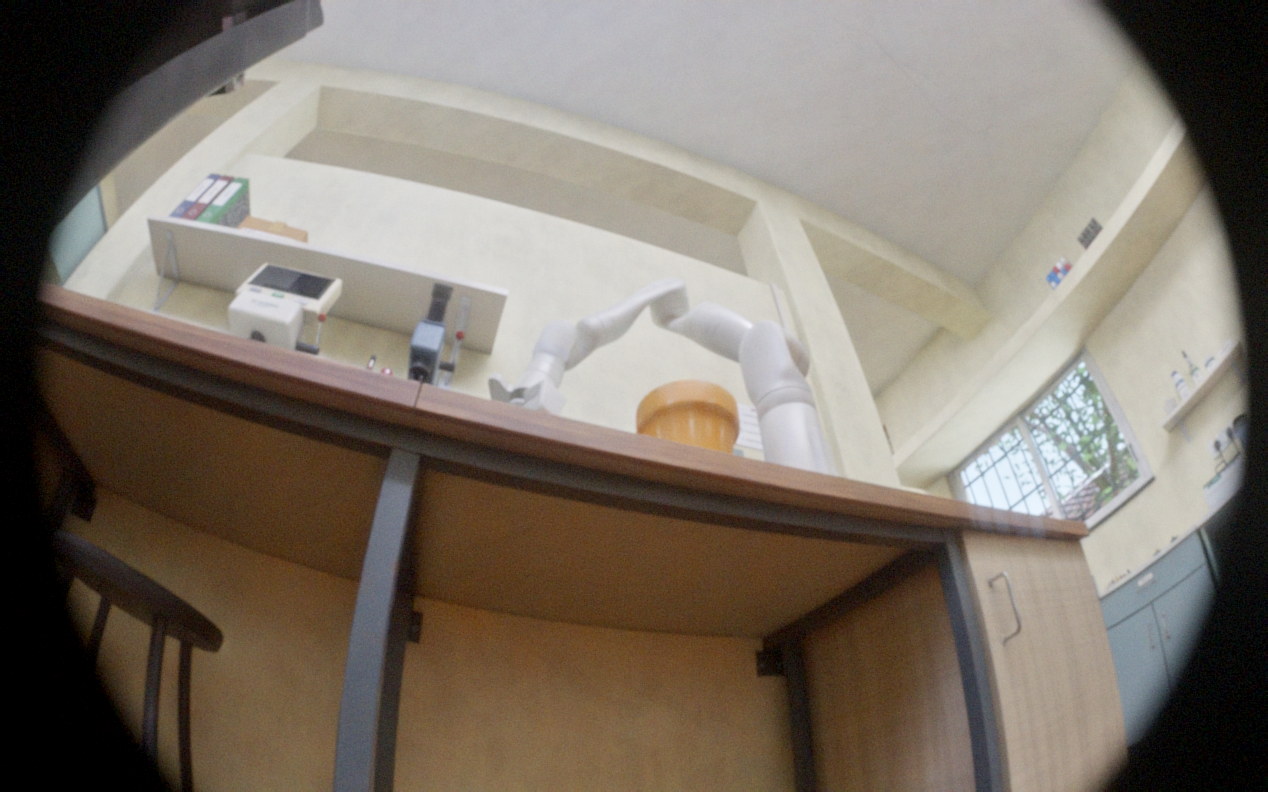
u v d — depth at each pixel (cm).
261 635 72.5
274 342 81.8
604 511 65.4
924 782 60.0
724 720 95.8
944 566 70.6
